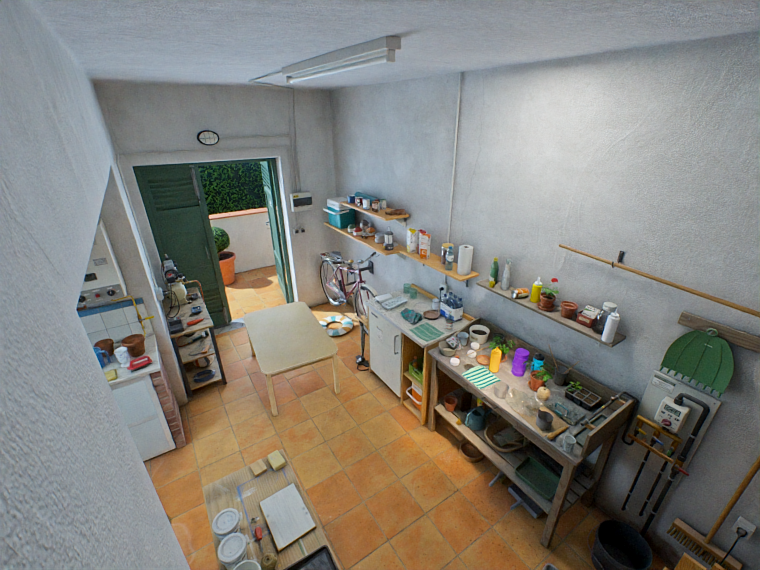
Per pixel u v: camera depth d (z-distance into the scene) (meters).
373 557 2.287
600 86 1.914
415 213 3.517
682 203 1.741
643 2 1.047
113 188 2.618
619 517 2.461
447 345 2.874
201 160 3.850
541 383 2.387
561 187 2.228
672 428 1.949
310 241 4.910
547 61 2.111
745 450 1.780
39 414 0.359
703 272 1.741
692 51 1.580
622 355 2.171
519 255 2.615
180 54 1.861
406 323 3.153
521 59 2.103
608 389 2.258
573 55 1.971
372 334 3.638
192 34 1.419
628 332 2.107
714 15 1.195
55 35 1.380
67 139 1.010
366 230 4.128
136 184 3.612
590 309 2.220
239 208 6.872
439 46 1.681
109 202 2.635
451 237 3.172
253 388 3.723
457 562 2.259
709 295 1.699
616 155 1.930
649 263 1.926
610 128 1.922
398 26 1.306
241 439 3.134
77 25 1.268
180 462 2.928
